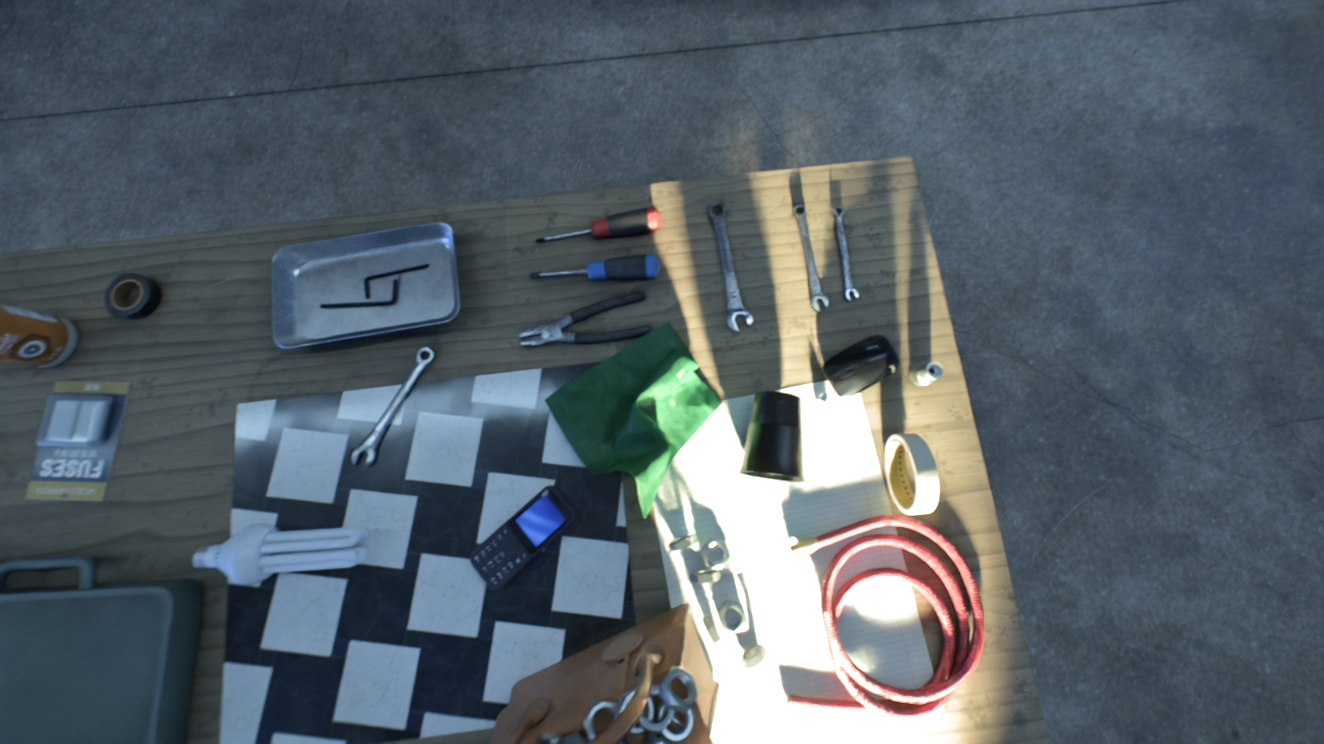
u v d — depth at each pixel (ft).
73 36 6.098
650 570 2.283
